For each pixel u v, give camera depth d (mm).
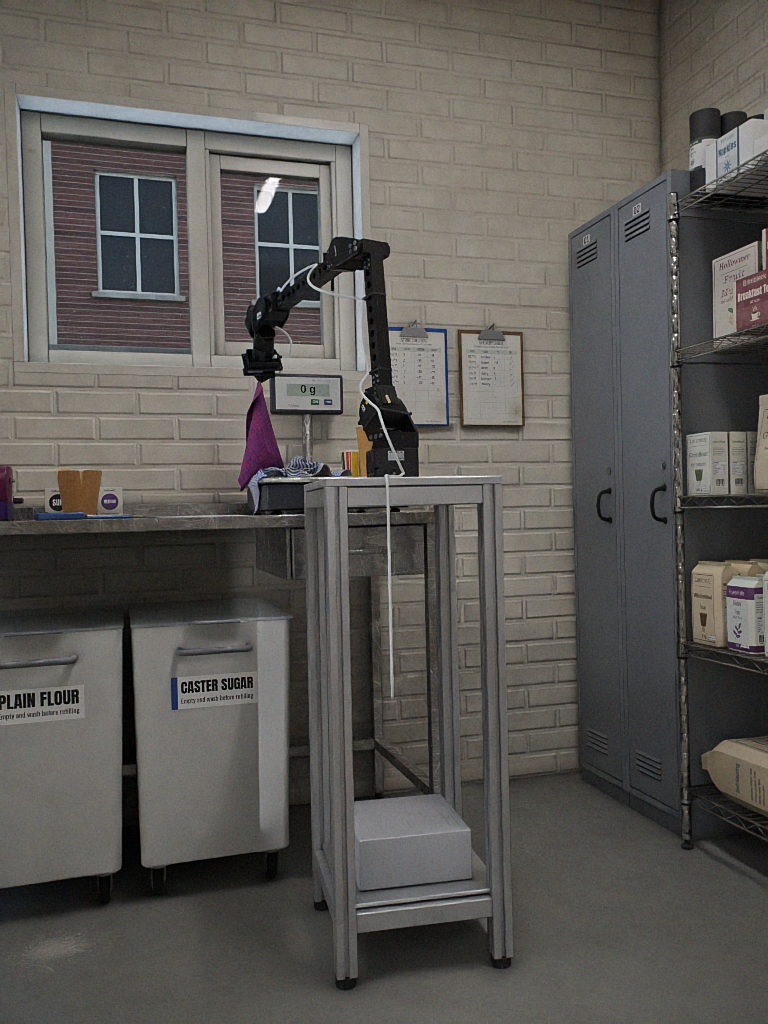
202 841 2068
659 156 3099
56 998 1671
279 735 2116
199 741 2061
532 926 1903
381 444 1858
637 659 2553
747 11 2679
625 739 2626
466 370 2865
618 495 2628
